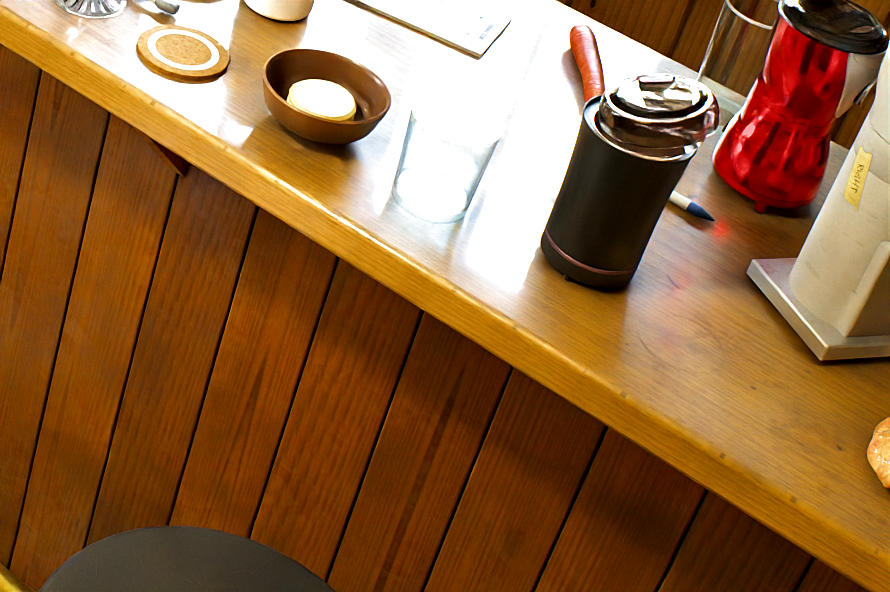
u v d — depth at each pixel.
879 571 1.260
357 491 1.799
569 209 1.443
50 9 1.680
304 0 1.734
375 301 1.705
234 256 1.806
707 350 1.420
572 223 1.442
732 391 1.381
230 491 1.916
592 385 1.368
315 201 1.494
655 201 1.411
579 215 1.434
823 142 1.589
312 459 1.823
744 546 1.526
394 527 1.779
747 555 1.527
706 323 1.451
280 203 1.515
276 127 1.579
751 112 1.608
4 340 2.084
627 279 1.461
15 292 2.045
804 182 1.593
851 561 1.272
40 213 1.975
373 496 1.784
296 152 1.551
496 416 1.654
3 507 2.184
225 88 1.619
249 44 1.696
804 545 1.292
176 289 1.874
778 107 1.577
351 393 1.761
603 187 1.409
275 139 1.562
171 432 1.947
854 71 1.525
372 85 1.601
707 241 1.556
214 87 1.617
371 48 1.735
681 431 1.332
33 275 2.015
